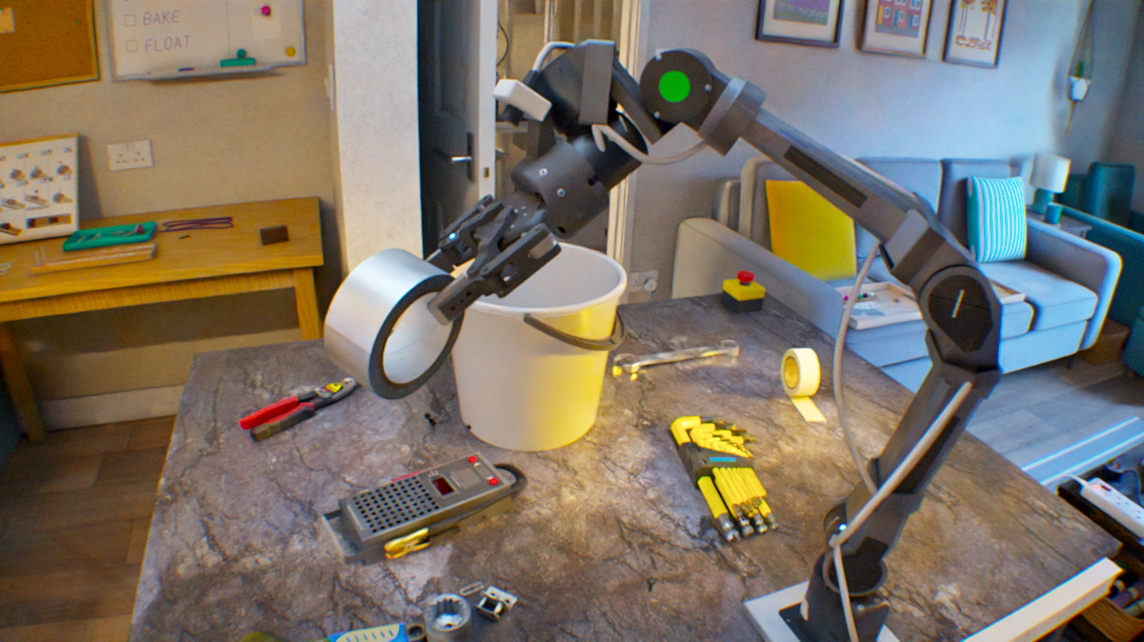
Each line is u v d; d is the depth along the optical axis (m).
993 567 0.787
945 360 0.513
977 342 0.492
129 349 2.119
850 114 2.846
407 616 0.702
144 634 0.627
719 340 1.363
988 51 2.995
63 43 1.664
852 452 0.573
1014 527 0.856
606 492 0.919
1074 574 0.767
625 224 2.641
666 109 0.511
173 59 1.825
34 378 2.010
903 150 3.044
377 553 0.766
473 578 0.762
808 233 2.408
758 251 2.309
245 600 0.695
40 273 1.480
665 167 2.619
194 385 1.098
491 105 1.447
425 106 1.865
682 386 1.190
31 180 1.703
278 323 2.297
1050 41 3.151
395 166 1.267
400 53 1.185
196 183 2.007
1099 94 3.483
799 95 2.711
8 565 1.502
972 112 3.123
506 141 3.479
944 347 0.514
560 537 0.834
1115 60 3.431
